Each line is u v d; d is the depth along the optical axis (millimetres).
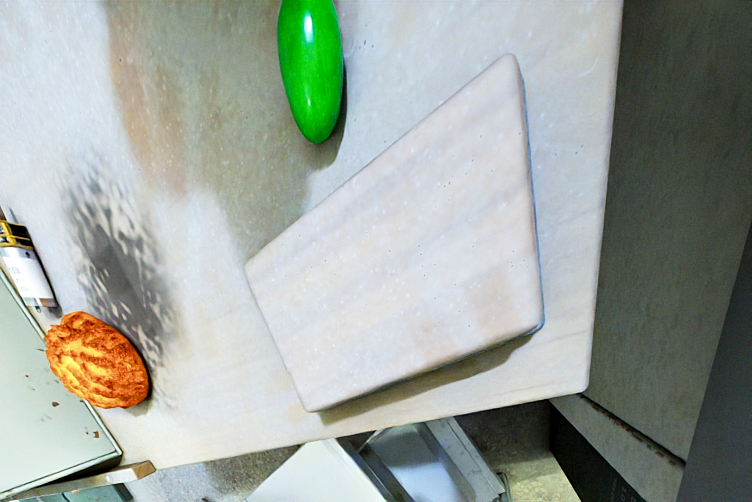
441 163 77
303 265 100
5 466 180
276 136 106
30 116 132
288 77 87
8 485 180
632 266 149
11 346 185
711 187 98
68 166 137
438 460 673
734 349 85
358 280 97
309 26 80
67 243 159
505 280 84
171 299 154
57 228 156
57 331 163
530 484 866
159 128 117
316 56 83
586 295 99
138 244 145
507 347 114
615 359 174
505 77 67
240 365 160
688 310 112
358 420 152
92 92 119
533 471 844
